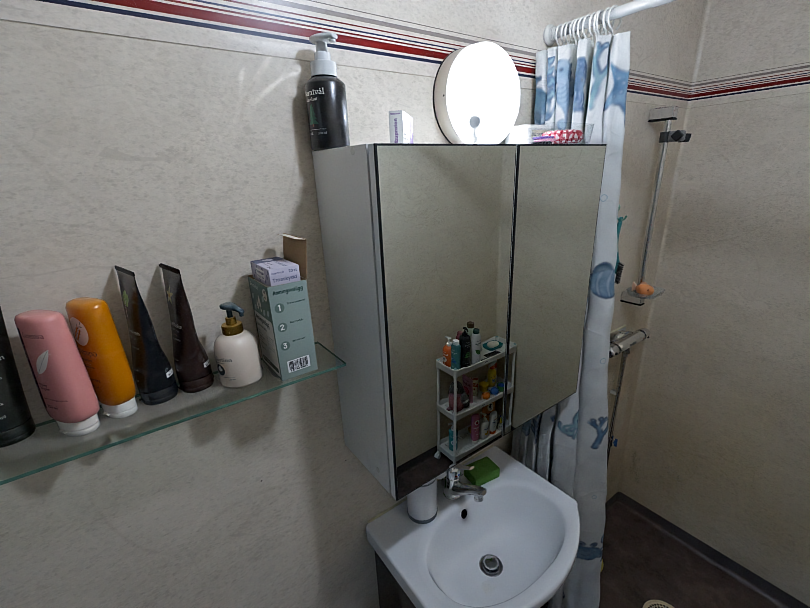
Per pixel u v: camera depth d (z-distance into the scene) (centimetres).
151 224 59.1
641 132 136.2
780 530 158.8
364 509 101.3
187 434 70.0
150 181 57.8
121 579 69.5
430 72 81.0
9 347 51.0
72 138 51.8
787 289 140.4
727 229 150.2
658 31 126.9
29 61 47.9
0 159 48.5
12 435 51.7
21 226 51.0
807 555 153.6
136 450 65.7
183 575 76.3
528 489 112.8
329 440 89.1
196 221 62.6
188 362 60.7
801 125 128.7
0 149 48.3
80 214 54.1
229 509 78.6
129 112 54.5
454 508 106.9
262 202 67.8
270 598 90.3
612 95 86.2
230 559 81.5
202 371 62.4
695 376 170.7
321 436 87.5
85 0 49.5
